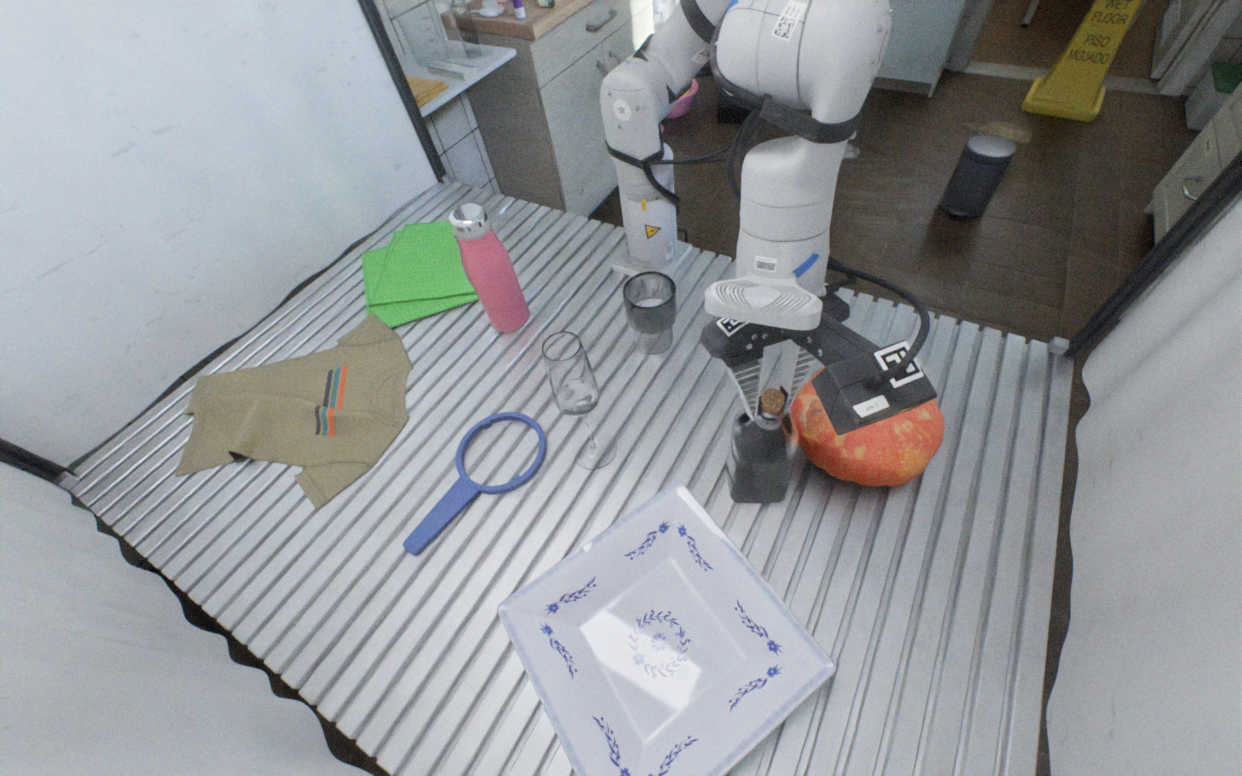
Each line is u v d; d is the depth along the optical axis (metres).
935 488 0.648
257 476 0.758
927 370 0.758
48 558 0.519
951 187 2.015
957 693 0.518
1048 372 0.751
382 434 0.773
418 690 0.568
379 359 0.868
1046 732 1.061
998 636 0.545
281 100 0.871
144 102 0.730
